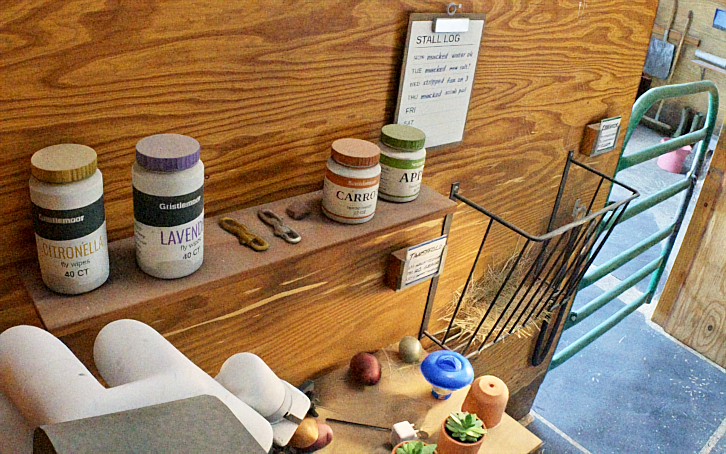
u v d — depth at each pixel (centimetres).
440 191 146.1
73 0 76.7
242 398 90.1
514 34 138.6
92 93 84.4
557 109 164.5
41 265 82.2
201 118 97.8
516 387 235.2
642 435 251.0
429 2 117.6
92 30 80.3
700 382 285.1
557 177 180.7
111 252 94.0
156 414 36.0
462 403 144.5
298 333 136.1
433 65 123.4
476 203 158.2
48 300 81.5
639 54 184.1
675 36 636.8
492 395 129.2
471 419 123.1
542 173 173.7
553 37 149.1
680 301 311.2
